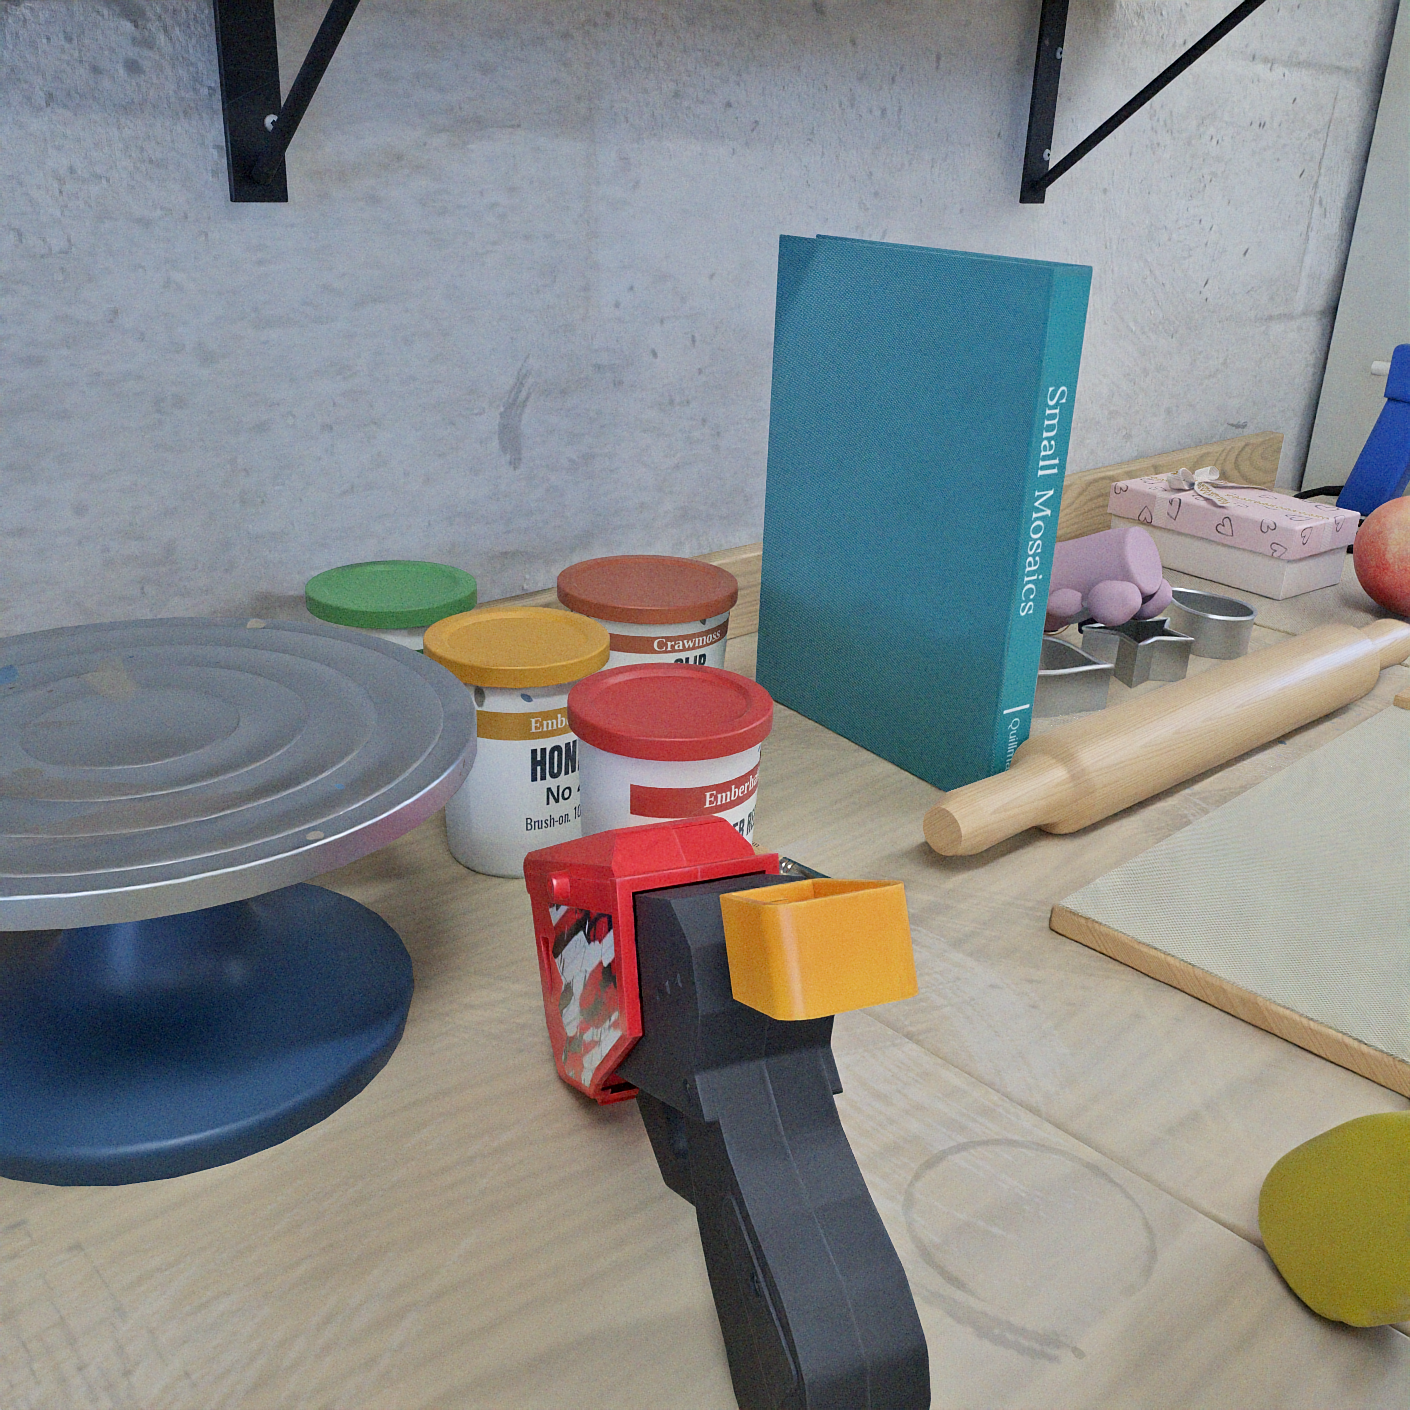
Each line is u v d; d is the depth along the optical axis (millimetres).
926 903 536
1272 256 1179
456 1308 343
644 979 336
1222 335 1167
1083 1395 326
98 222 538
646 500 780
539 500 729
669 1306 346
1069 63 918
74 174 529
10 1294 342
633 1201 379
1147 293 1064
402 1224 368
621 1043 351
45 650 460
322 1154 392
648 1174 390
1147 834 597
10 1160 373
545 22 647
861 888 286
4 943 452
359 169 605
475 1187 382
